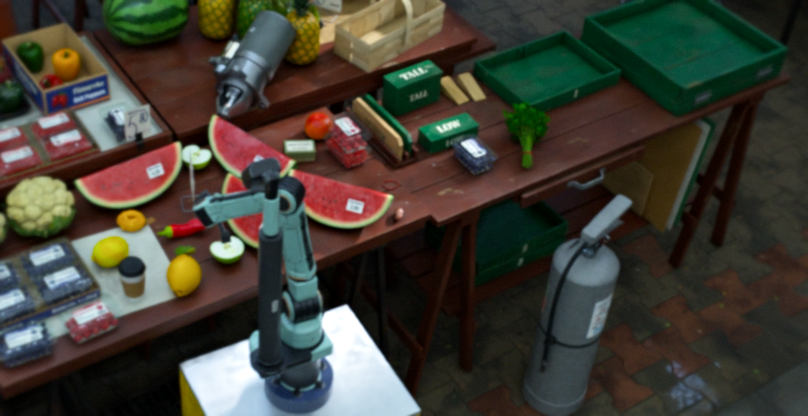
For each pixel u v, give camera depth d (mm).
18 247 2889
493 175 3328
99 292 2764
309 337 2597
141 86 3356
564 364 3531
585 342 3472
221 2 3475
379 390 2784
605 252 3384
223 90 3279
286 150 3219
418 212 3114
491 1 5669
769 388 3852
